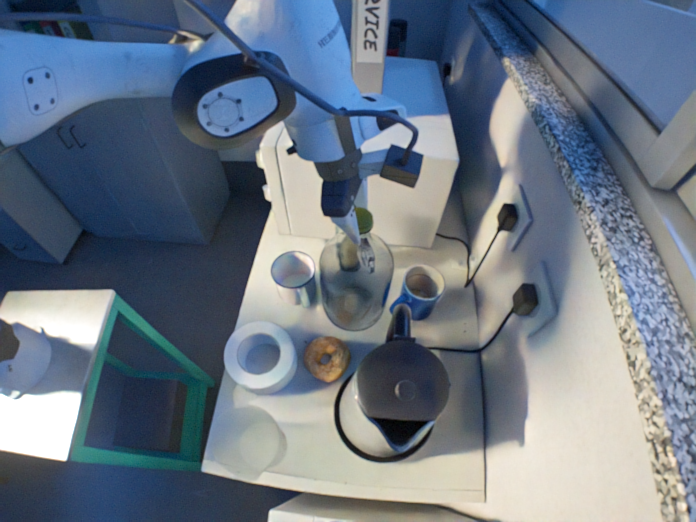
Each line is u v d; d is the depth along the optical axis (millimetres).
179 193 1485
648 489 200
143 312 1616
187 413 1207
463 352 636
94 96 289
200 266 1777
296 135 326
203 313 1620
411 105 645
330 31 249
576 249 353
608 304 288
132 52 284
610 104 352
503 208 516
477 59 754
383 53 494
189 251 1835
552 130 382
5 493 1074
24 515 1036
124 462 696
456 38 972
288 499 1166
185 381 1280
